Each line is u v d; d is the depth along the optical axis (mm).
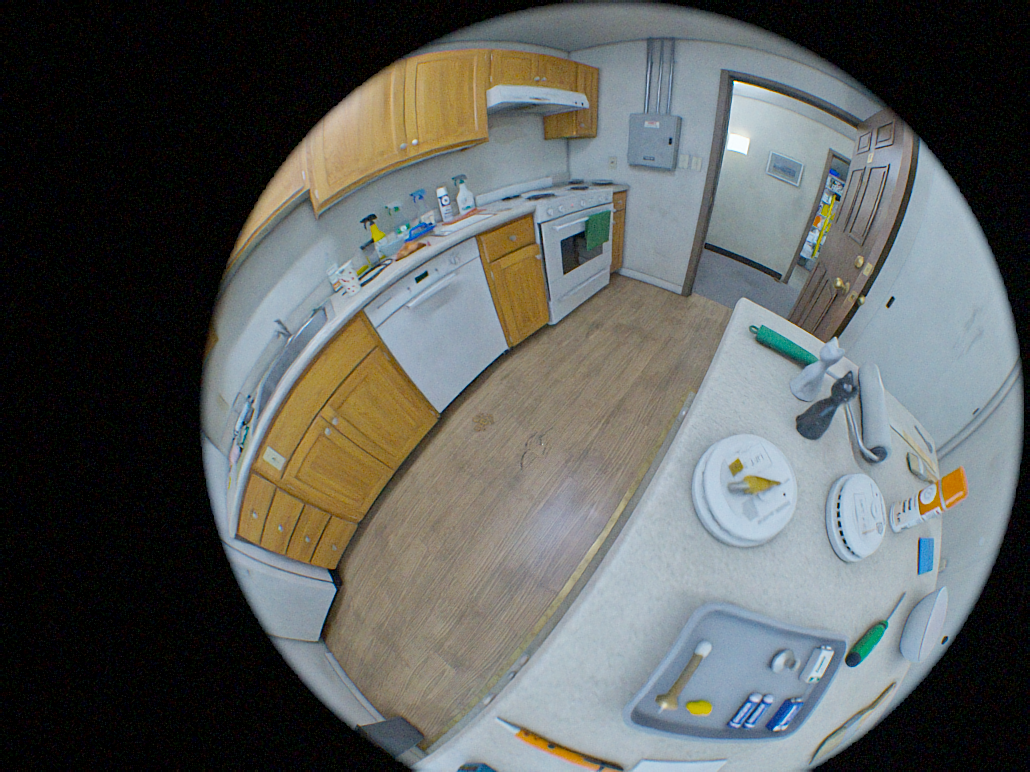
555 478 1170
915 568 138
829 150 871
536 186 1393
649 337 1742
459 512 1035
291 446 394
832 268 860
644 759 65
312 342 420
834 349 247
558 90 597
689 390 1487
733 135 1398
